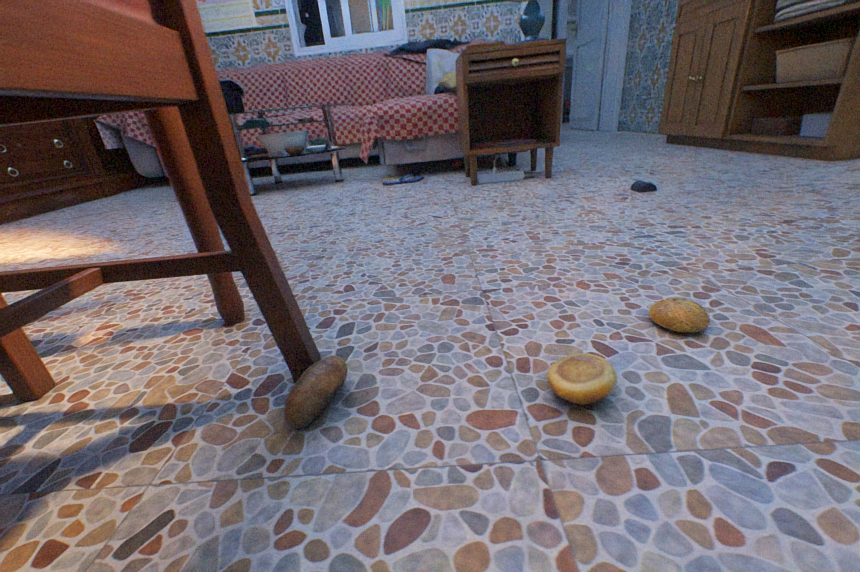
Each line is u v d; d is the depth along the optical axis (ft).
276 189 7.645
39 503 1.293
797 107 6.268
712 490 1.105
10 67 0.681
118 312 2.725
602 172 5.856
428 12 10.846
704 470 1.164
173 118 1.885
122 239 4.868
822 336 1.699
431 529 1.081
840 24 5.616
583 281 2.445
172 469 1.371
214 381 1.840
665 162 6.116
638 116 11.103
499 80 5.246
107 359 2.132
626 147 8.278
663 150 7.336
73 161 8.542
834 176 4.255
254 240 1.469
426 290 2.554
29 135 7.637
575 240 3.167
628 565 0.950
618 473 1.184
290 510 1.178
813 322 1.801
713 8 6.450
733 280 2.260
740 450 1.215
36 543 1.160
